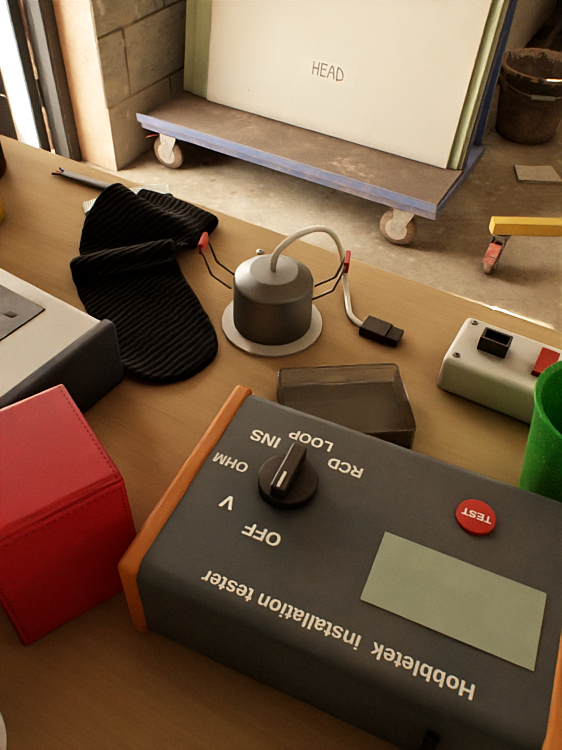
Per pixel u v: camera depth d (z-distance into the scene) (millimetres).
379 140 2183
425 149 2125
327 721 365
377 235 2187
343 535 361
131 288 609
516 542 361
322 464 393
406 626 327
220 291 620
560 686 308
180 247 636
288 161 2101
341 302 614
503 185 2434
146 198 692
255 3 2166
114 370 518
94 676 378
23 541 328
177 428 505
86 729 359
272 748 355
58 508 332
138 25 2231
